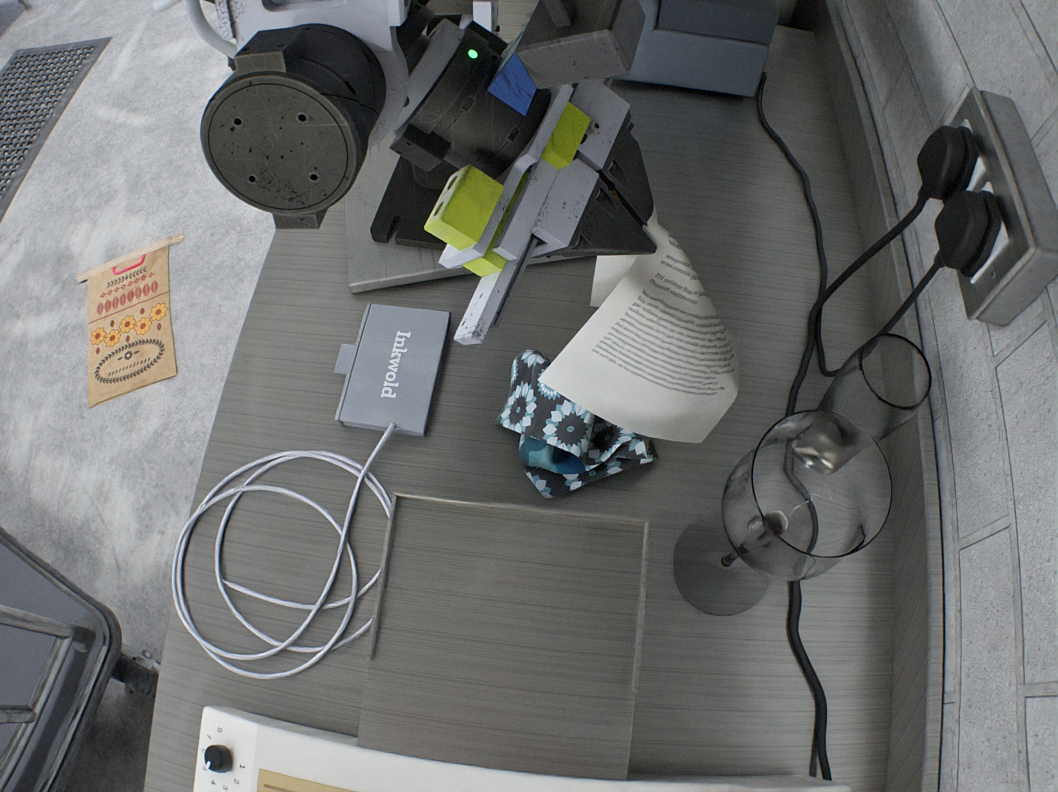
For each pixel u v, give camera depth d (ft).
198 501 1.795
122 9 7.675
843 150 2.309
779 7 2.602
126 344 5.373
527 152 0.986
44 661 3.403
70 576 4.563
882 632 1.629
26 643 3.441
